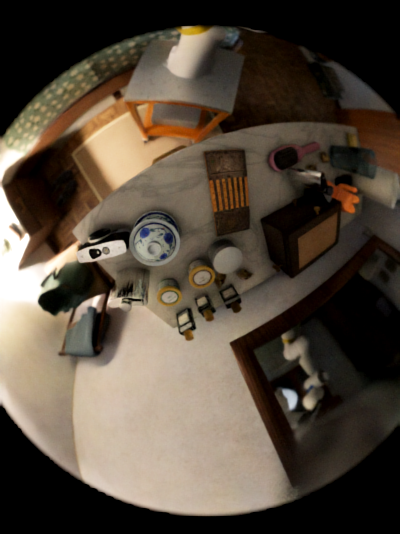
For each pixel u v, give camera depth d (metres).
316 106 0.621
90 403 0.396
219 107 0.293
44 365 0.388
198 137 0.651
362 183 0.307
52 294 0.630
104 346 0.669
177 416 0.313
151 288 0.420
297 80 0.410
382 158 0.492
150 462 0.172
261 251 0.454
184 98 0.250
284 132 0.244
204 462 0.169
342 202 0.292
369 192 0.299
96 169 0.718
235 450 0.186
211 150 0.246
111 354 0.606
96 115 0.445
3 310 0.240
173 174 0.267
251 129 0.234
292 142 0.263
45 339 0.498
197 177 0.284
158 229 0.256
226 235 0.389
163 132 0.592
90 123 0.468
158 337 0.582
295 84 0.459
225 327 0.498
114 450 0.197
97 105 0.372
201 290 0.478
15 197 0.257
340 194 0.296
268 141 0.258
